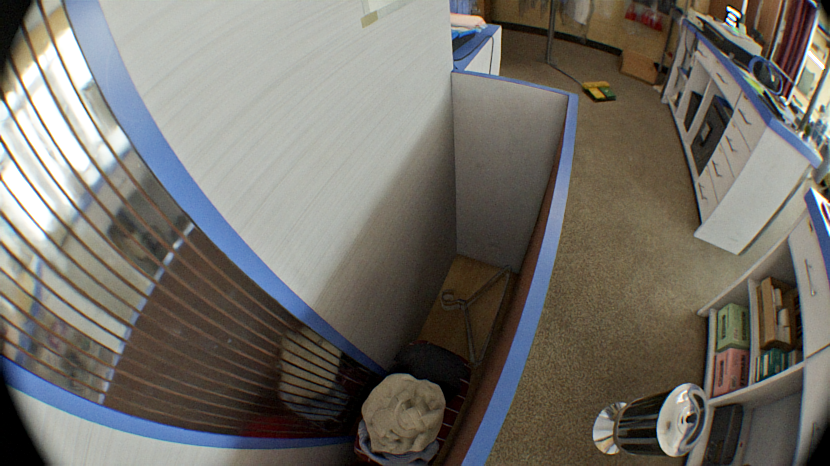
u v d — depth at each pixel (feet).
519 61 8.427
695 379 2.814
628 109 6.694
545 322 3.863
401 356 2.461
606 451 2.591
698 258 3.984
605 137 6.018
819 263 0.880
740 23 2.912
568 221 4.798
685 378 2.885
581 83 7.418
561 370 3.432
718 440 1.707
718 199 3.518
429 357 2.328
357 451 2.166
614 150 5.747
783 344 1.374
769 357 1.422
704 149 4.477
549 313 3.931
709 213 3.793
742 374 2.021
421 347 2.456
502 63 8.365
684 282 3.794
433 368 2.266
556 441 2.870
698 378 2.803
